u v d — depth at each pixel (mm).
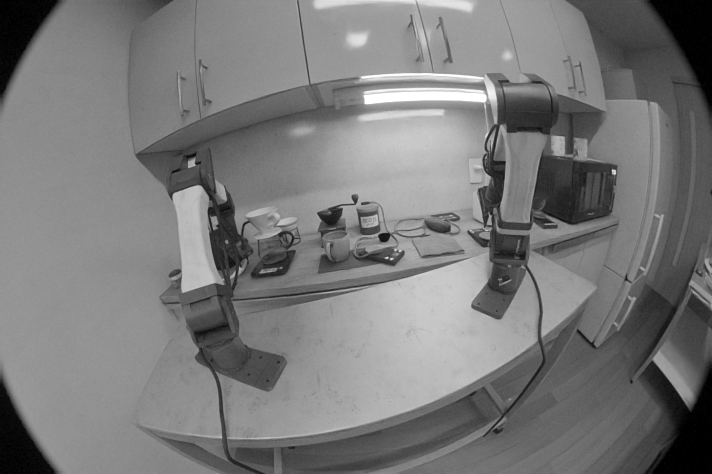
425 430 757
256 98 515
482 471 471
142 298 532
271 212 657
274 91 511
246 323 425
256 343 367
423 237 759
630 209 506
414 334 344
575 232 584
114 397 268
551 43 402
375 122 837
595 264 704
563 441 396
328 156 885
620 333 681
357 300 461
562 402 584
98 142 344
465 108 811
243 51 447
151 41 353
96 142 335
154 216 649
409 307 412
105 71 271
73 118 211
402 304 424
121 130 439
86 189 321
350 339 358
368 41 463
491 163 402
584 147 549
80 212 302
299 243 915
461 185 952
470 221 853
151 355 495
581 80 447
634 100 284
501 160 394
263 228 675
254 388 271
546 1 300
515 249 348
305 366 311
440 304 401
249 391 265
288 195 941
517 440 537
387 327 372
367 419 217
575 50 387
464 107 809
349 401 246
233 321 294
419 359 294
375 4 407
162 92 456
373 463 642
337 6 408
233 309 317
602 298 723
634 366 417
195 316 262
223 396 251
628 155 448
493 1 364
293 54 469
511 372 902
